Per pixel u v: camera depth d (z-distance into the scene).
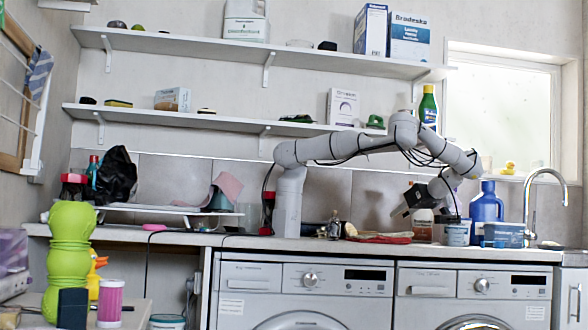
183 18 2.511
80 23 2.367
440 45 2.723
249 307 1.860
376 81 2.650
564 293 2.033
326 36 2.623
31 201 1.832
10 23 1.442
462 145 2.869
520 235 2.193
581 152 2.821
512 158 2.914
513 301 2.030
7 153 1.548
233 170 2.489
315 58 2.412
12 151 1.592
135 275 2.390
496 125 2.912
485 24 2.777
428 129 1.861
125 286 2.379
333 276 1.914
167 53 2.459
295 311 1.893
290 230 1.993
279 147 2.020
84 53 2.422
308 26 2.611
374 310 1.934
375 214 2.589
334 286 1.912
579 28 2.877
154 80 2.467
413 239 2.307
